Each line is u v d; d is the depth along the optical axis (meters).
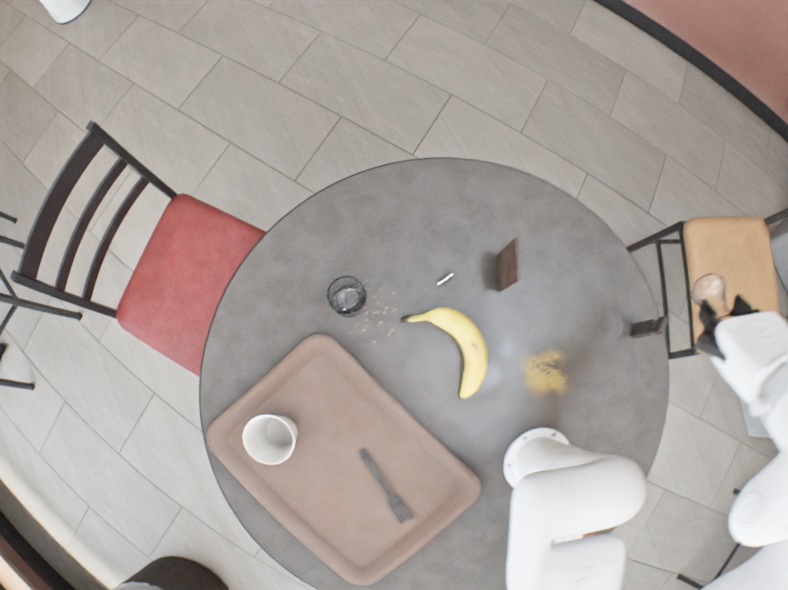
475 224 0.850
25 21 2.045
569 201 0.861
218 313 0.802
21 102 1.849
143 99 1.815
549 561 0.400
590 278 0.813
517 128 1.743
